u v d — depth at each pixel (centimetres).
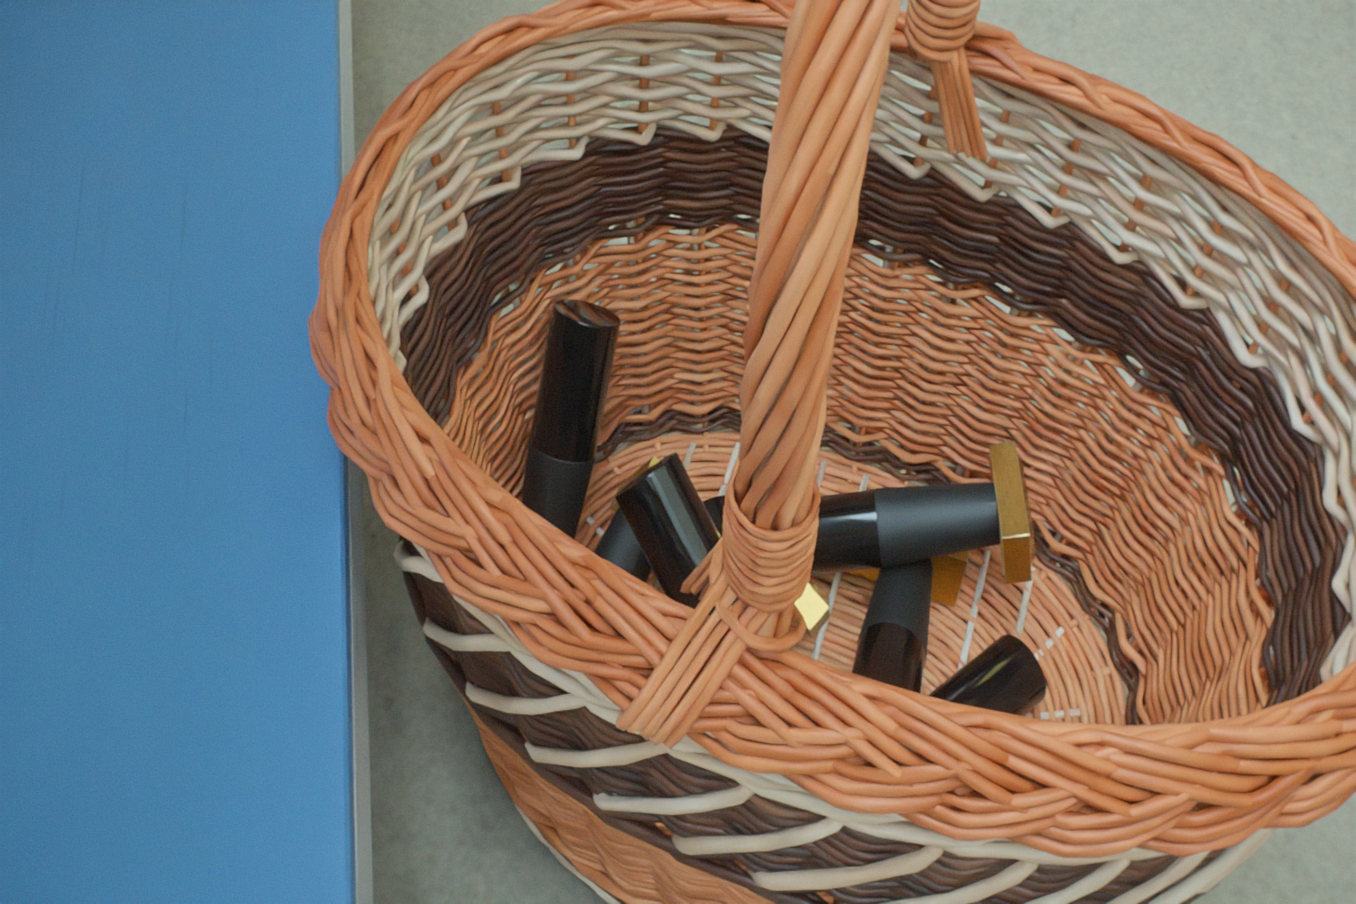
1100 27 95.6
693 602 61.0
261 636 48.0
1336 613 49.3
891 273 65.2
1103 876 44.2
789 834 45.8
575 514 67.6
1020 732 39.2
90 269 56.1
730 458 76.6
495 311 63.4
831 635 71.1
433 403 59.3
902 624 65.1
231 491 50.9
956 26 49.4
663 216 65.6
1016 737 39.4
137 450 51.8
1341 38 95.0
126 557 49.6
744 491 36.1
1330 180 88.6
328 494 50.8
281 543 49.8
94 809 45.0
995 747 39.5
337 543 49.8
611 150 60.9
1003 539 64.3
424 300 55.7
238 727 46.4
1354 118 91.3
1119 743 39.2
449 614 52.2
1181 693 63.1
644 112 59.4
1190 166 50.9
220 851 44.3
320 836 44.5
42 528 50.2
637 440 76.8
